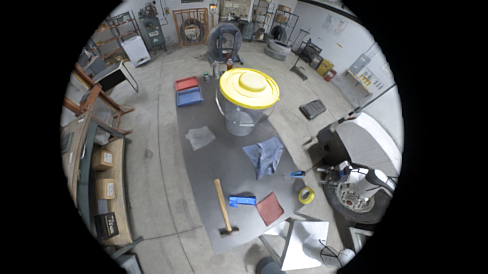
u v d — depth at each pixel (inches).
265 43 170.76
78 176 17.37
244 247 38.83
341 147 73.01
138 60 97.82
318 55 126.38
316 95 103.55
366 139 26.01
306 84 111.33
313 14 100.12
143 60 97.98
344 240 37.02
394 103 19.69
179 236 38.23
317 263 15.18
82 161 20.66
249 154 27.59
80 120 23.43
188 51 121.43
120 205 33.13
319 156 66.53
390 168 16.96
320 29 106.56
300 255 17.07
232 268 32.78
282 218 20.67
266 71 110.44
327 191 50.89
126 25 73.52
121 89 79.39
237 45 96.06
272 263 30.58
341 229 41.32
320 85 118.67
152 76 90.27
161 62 104.74
